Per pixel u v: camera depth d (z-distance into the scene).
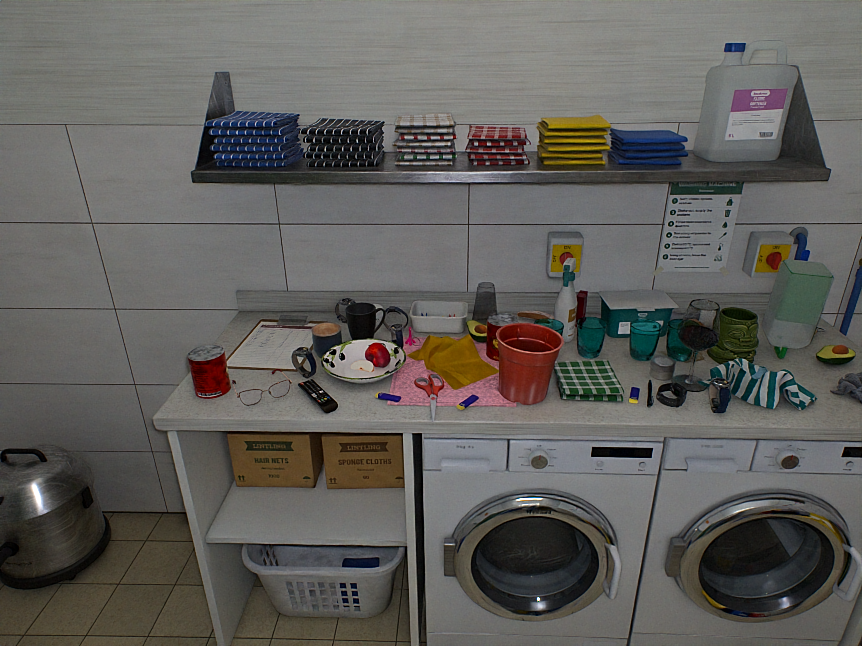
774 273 1.849
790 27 1.628
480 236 1.907
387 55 1.691
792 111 1.656
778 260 1.799
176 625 1.991
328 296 1.994
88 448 2.328
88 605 2.068
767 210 1.839
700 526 1.595
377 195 1.863
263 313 2.012
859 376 1.562
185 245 1.957
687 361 1.690
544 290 1.977
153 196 1.891
